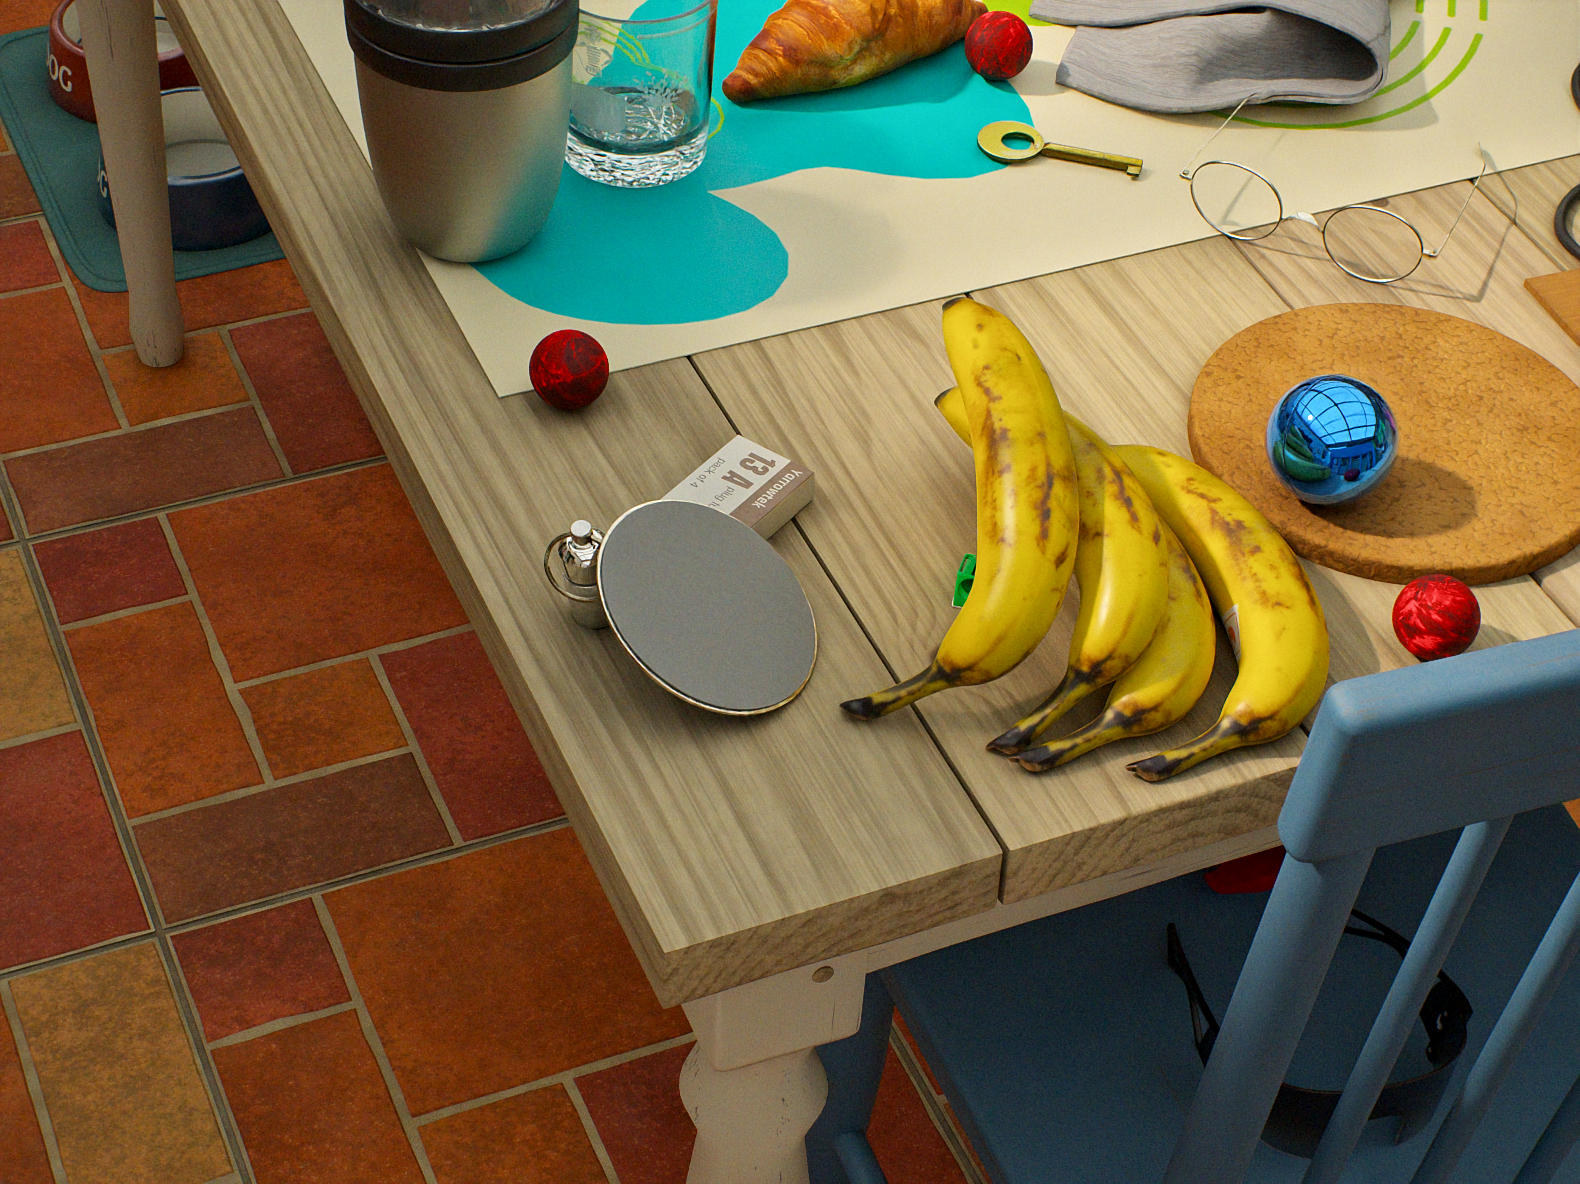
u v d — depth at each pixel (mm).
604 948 2061
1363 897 1522
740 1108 1281
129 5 2280
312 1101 1951
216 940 2051
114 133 2361
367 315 1349
